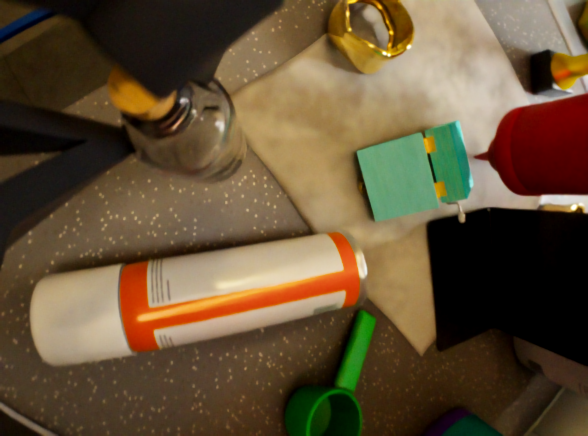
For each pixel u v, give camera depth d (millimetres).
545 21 363
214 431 254
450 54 312
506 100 339
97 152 91
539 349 326
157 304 183
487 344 349
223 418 256
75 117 90
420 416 324
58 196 72
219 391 255
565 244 259
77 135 87
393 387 309
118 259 227
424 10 299
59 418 215
